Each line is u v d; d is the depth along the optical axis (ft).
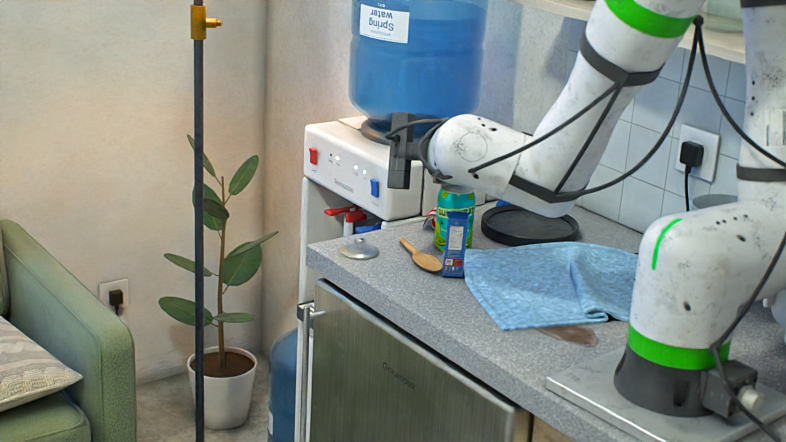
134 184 10.337
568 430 5.132
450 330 5.779
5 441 7.508
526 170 5.579
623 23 4.886
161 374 11.166
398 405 6.218
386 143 7.520
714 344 4.907
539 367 5.464
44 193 9.861
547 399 5.213
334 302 6.579
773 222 5.020
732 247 4.845
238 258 10.470
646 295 4.952
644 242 4.945
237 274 10.330
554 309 6.049
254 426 10.466
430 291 6.208
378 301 6.207
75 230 10.142
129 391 7.915
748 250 4.885
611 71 5.038
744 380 4.897
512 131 5.665
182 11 10.070
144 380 11.073
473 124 5.599
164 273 10.820
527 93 7.904
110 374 7.783
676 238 4.809
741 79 6.422
